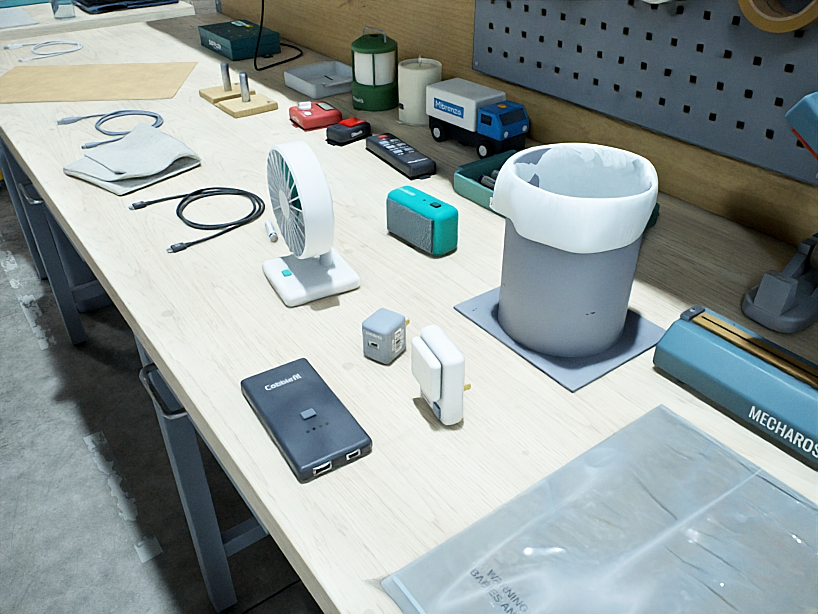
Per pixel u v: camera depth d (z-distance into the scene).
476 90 1.113
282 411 0.602
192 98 1.379
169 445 1.156
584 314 0.650
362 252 0.861
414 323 0.734
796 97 0.782
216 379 0.662
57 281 2.060
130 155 1.075
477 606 0.464
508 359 0.682
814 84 0.762
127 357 2.149
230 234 0.904
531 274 0.645
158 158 1.058
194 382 0.659
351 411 0.623
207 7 6.588
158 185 1.034
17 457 1.805
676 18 0.867
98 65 1.582
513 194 0.623
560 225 0.593
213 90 1.374
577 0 0.979
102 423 1.907
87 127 1.246
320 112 1.224
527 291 0.658
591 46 0.986
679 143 0.942
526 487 0.548
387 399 0.636
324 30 1.596
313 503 0.537
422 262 0.839
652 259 0.839
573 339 0.666
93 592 1.479
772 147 0.824
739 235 0.887
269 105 1.302
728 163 0.894
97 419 1.921
